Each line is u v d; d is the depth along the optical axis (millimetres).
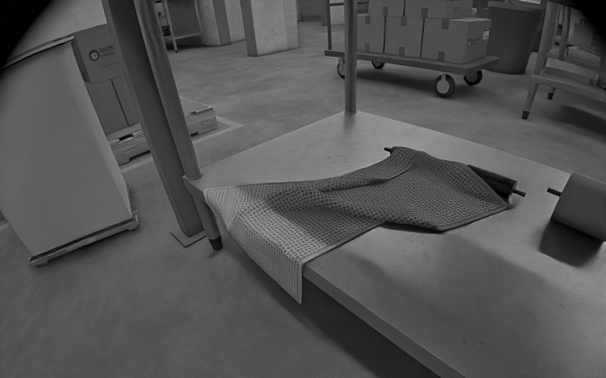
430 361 404
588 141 1452
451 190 676
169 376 655
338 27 6202
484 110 1811
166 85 644
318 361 665
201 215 872
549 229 561
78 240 989
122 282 883
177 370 666
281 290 824
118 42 638
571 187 512
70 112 791
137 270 919
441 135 914
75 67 904
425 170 736
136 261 950
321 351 683
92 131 856
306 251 552
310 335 715
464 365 377
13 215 836
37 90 714
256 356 683
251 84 2602
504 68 2550
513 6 2190
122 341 728
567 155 1330
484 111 1797
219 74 3076
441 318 432
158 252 977
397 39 2077
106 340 732
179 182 904
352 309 489
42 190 852
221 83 2735
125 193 1126
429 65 1919
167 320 771
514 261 505
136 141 1532
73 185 897
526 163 762
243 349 698
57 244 958
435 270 502
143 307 808
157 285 866
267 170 806
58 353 705
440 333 415
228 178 787
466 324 422
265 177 778
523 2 3295
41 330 760
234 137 1676
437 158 738
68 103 777
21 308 822
